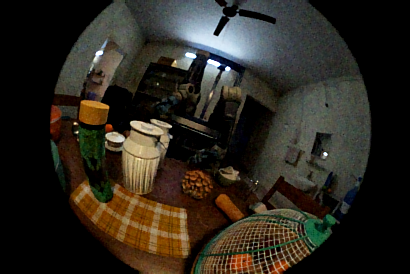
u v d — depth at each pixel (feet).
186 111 2.325
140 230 0.238
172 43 5.617
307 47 1.592
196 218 0.613
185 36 4.661
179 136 5.500
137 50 4.810
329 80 1.852
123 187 0.519
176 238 0.318
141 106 5.607
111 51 4.655
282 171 4.740
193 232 0.435
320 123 2.857
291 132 5.170
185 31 4.091
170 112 6.270
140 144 0.584
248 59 5.493
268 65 5.042
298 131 4.551
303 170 3.214
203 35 4.351
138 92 5.006
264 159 7.022
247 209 0.890
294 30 1.273
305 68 2.972
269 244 0.188
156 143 0.709
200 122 2.350
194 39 4.928
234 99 1.324
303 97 4.455
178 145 5.213
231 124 1.460
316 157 2.656
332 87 1.731
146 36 4.312
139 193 0.563
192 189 0.886
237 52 5.221
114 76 4.108
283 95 6.835
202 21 3.026
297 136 4.537
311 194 1.927
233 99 1.325
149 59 5.528
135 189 0.540
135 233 0.186
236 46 4.639
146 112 4.735
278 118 6.969
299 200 0.708
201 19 2.859
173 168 1.371
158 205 0.585
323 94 2.595
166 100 1.304
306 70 3.038
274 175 5.247
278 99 7.393
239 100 1.328
